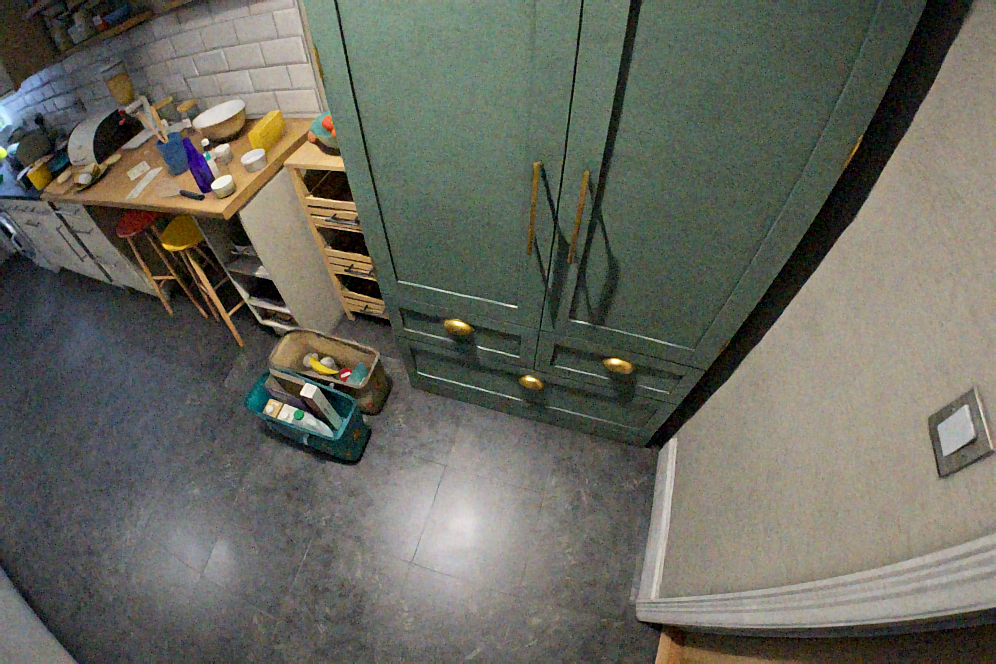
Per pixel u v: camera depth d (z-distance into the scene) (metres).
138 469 1.502
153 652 1.062
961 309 0.329
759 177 0.618
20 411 1.626
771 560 0.643
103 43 1.197
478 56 0.608
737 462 0.924
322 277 1.742
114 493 1.423
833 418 0.586
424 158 0.818
